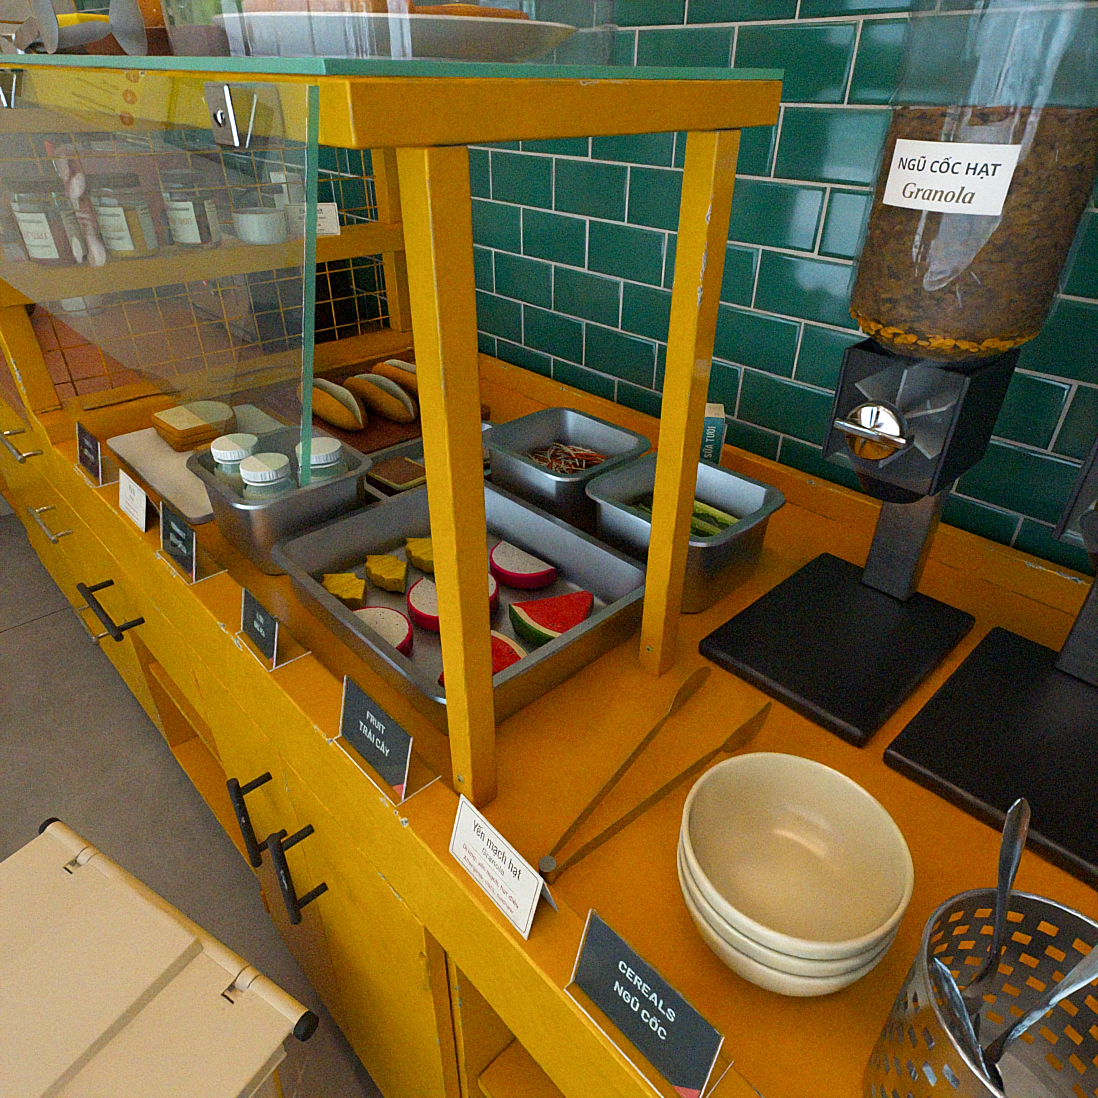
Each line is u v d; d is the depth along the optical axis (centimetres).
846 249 86.9
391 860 60.2
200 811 159.2
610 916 49.9
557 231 118.4
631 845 54.5
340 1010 103.3
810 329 93.6
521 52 45.4
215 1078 72.9
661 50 94.8
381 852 61.4
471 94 33.5
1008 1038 37.3
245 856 131.3
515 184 121.3
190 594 78.5
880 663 69.2
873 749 62.7
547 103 36.5
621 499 85.6
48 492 152.5
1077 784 57.7
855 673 68.0
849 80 80.7
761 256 94.9
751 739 63.4
